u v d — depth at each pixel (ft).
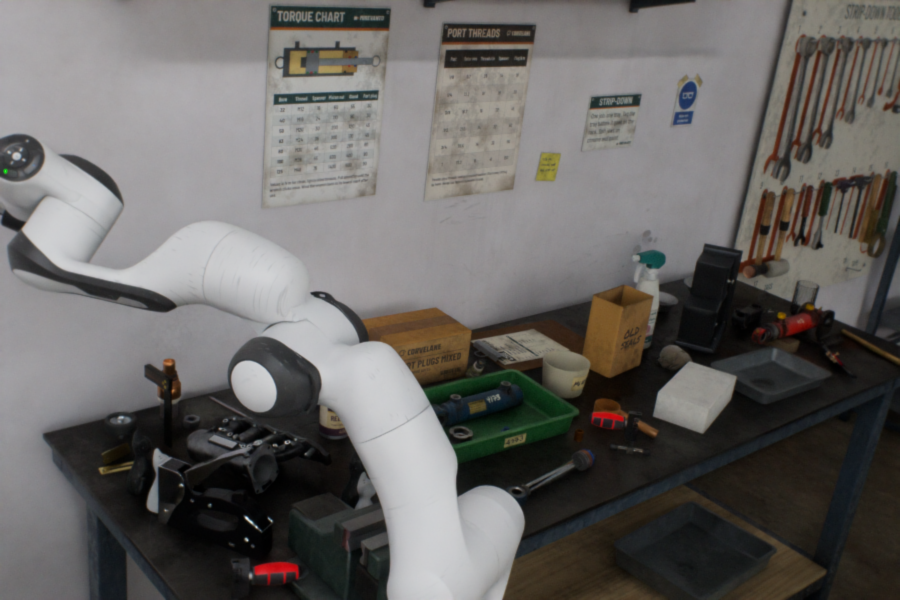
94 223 4.480
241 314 4.179
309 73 6.881
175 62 6.240
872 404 9.386
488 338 8.537
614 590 9.373
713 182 10.565
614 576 9.571
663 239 10.364
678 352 8.365
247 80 6.607
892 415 14.937
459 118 7.919
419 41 7.396
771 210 11.062
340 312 4.352
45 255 4.355
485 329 8.745
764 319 9.724
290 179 7.104
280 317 4.149
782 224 11.384
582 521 6.407
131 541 5.518
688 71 9.590
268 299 4.074
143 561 5.544
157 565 5.342
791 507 12.225
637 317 8.087
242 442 6.298
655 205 10.052
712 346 8.787
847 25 10.902
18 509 6.697
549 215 9.066
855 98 11.347
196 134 6.515
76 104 5.941
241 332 7.338
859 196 12.333
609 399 7.417
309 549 5.319
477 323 8.981
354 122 7.278
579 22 8.396
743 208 11.138
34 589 7.013
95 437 6.439
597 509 6.471
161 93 6.257
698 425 7.396
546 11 8.107
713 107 10.068
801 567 10.047
